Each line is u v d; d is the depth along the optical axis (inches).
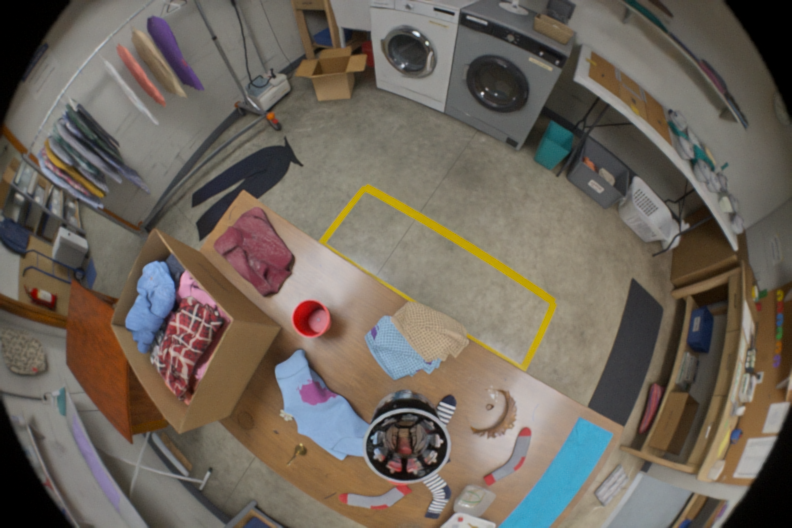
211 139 75.87
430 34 51.59
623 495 38.89
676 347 53.24
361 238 65.30
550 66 41.90
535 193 68.81
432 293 61.29
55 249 42.39
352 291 31.41
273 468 24.72
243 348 23.61
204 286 21.34
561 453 24.50
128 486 21.42
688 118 34.42
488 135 74.82
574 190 69.40
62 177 19.73
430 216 66.76
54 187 49.67
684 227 52.75
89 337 27.92
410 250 64.28
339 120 77.12
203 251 33.20
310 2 57.51
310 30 78.58
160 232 23.41
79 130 19.38
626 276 61.32
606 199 63.90
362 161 71.94
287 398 25.70
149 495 25.51
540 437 25.57
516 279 61.83
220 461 47.76
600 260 62.90
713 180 27.72
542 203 67.90
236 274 32.14
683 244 57.20
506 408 27.06
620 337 56.11
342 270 32.15
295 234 33.59
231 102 73.62
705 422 20.28
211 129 73.25
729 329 25.31
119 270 63.89
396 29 53.10
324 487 24.20
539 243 64.48
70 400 18.01
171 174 67.44
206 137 73.33
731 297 27.74
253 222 31.57
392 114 77.40
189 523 27.86
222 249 30.33
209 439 49.60
